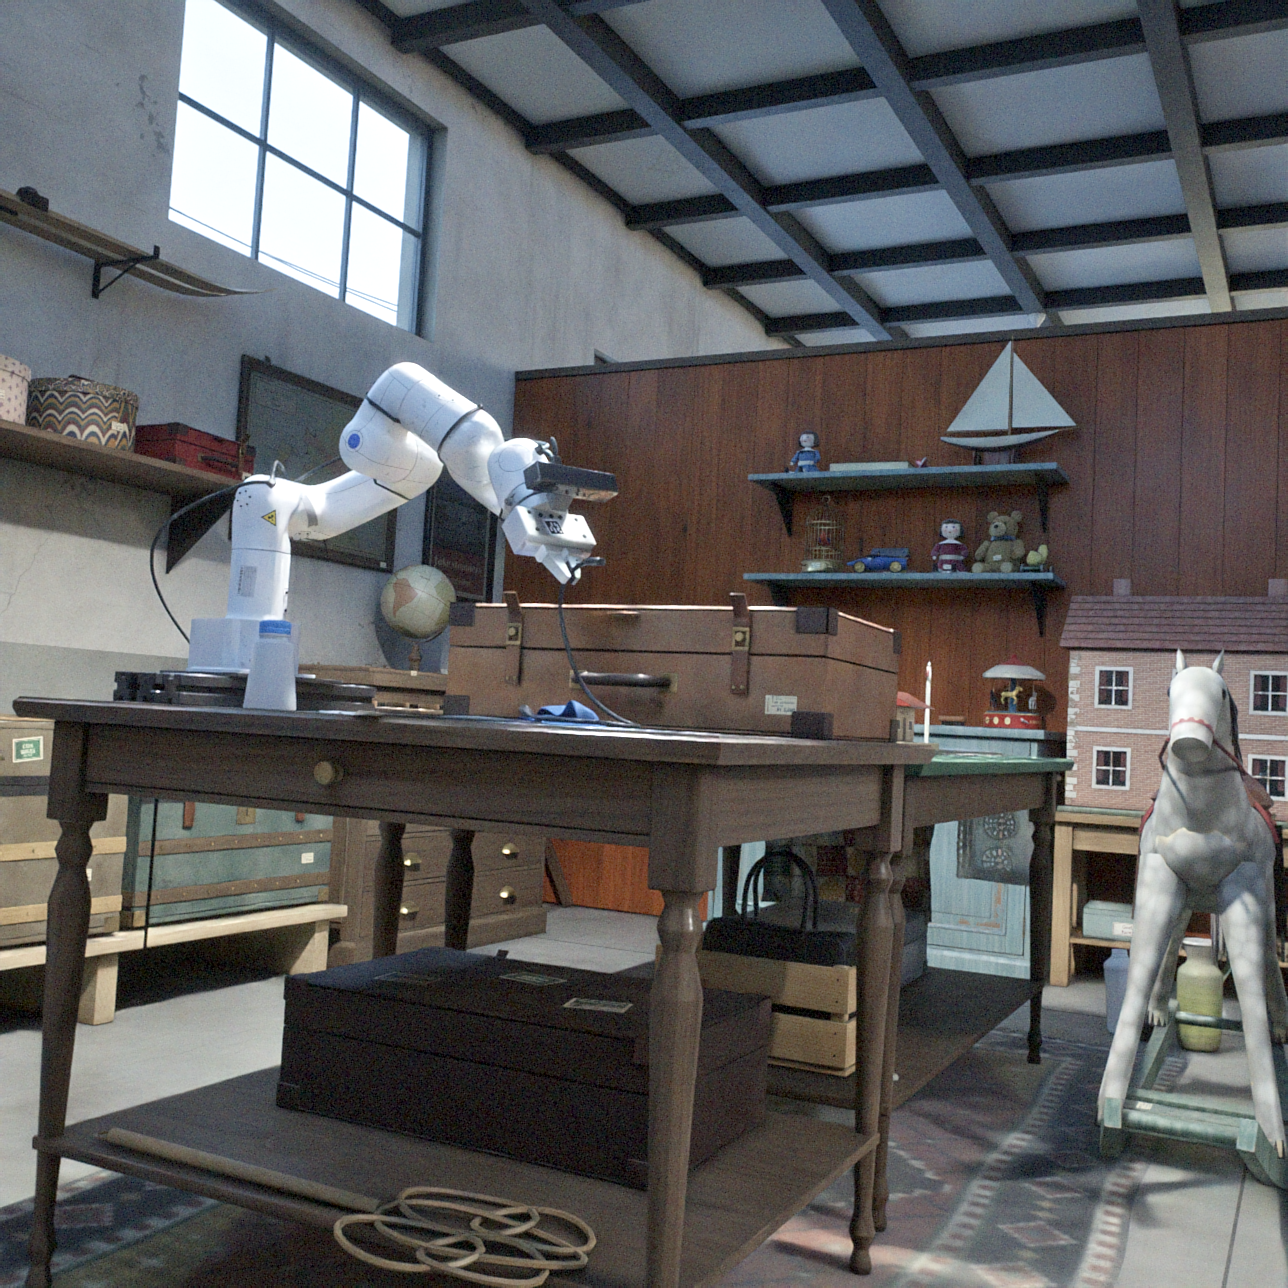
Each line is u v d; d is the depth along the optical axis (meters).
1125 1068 2.359
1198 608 4.378
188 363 4.238
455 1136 1.764
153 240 4.103
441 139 5.473
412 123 5.362
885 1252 1.992
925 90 5.408
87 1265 1.795
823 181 6.367
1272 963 2.853
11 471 3.674
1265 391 4.558
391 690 4.044
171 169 4.162
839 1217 2.126
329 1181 1.609
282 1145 1.731
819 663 1.624
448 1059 1.780
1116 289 7.605
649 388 5.635
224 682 1.761
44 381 3.528
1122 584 4.560
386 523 5.136
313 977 1.915
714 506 5.451
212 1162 1.607
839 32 5.041
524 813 1.427
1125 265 7.298
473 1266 1.410
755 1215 1.573
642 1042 1.653
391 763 1.511
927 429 5.078
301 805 1.567
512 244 5.905
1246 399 4.582
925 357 5.106
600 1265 1.403
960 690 4.938
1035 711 4.809
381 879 2.320
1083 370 4.836
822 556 5.225
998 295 7.892
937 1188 2.289
